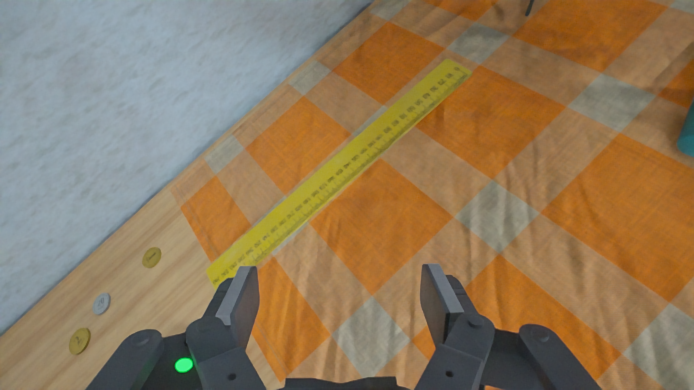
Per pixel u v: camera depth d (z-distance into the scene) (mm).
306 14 414
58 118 325
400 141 333
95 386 96
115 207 413
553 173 272
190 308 331
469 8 380
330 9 429
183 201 397
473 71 341
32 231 371
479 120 315
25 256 382
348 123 365
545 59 320
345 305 282
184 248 367
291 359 277
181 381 115
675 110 262
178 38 347
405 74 369
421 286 163
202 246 359
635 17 307
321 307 288
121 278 379
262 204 356
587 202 254
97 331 358
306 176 353
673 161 247
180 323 328
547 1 348
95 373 335
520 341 112
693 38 281
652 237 231
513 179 281
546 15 341
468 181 293
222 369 95
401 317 263
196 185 401
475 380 93
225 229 358
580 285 233
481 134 308
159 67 352
